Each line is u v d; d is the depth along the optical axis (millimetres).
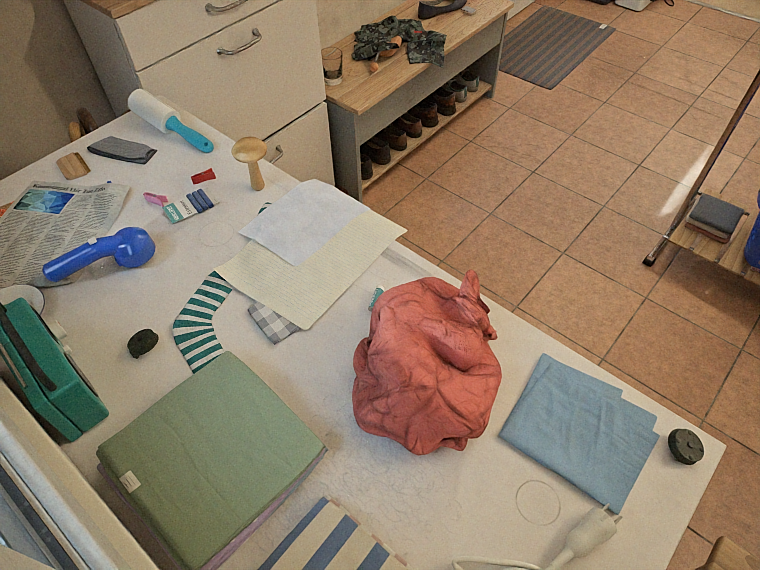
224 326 902
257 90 1703
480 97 2779
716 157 1881
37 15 1392
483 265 2111
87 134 1217
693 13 3251
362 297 933
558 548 691
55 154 1177
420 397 712
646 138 2559
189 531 668
